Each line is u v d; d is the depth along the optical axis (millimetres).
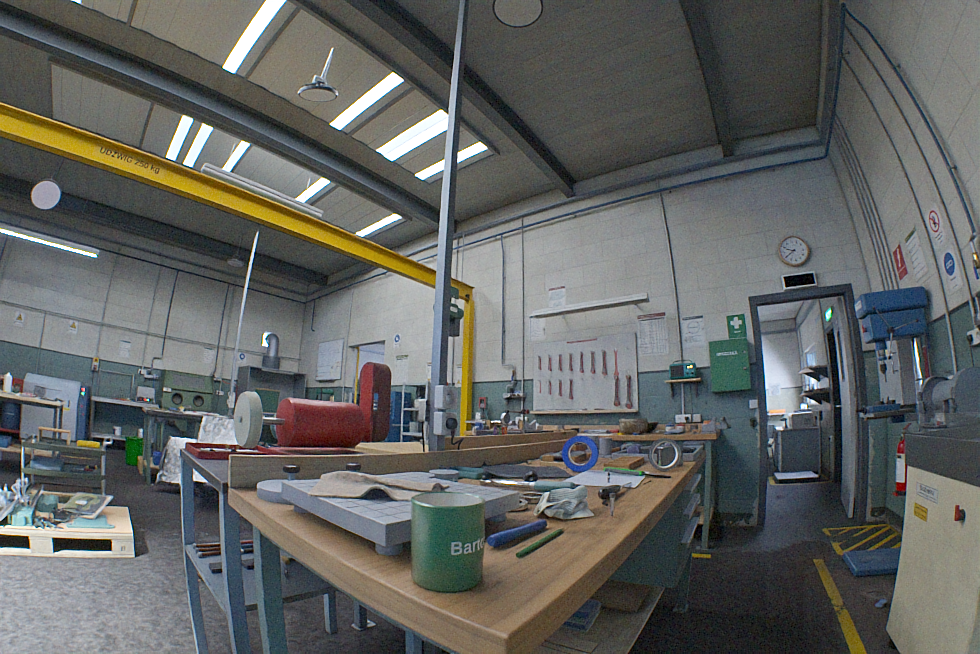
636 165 3948
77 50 1559
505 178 4436
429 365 5413
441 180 4411
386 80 2849
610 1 2009
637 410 3514
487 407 4538
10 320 3315
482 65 2747
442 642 285
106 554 1375
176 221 5039
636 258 3812
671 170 3607
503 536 484
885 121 1347
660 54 2412
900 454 1562
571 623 1193
